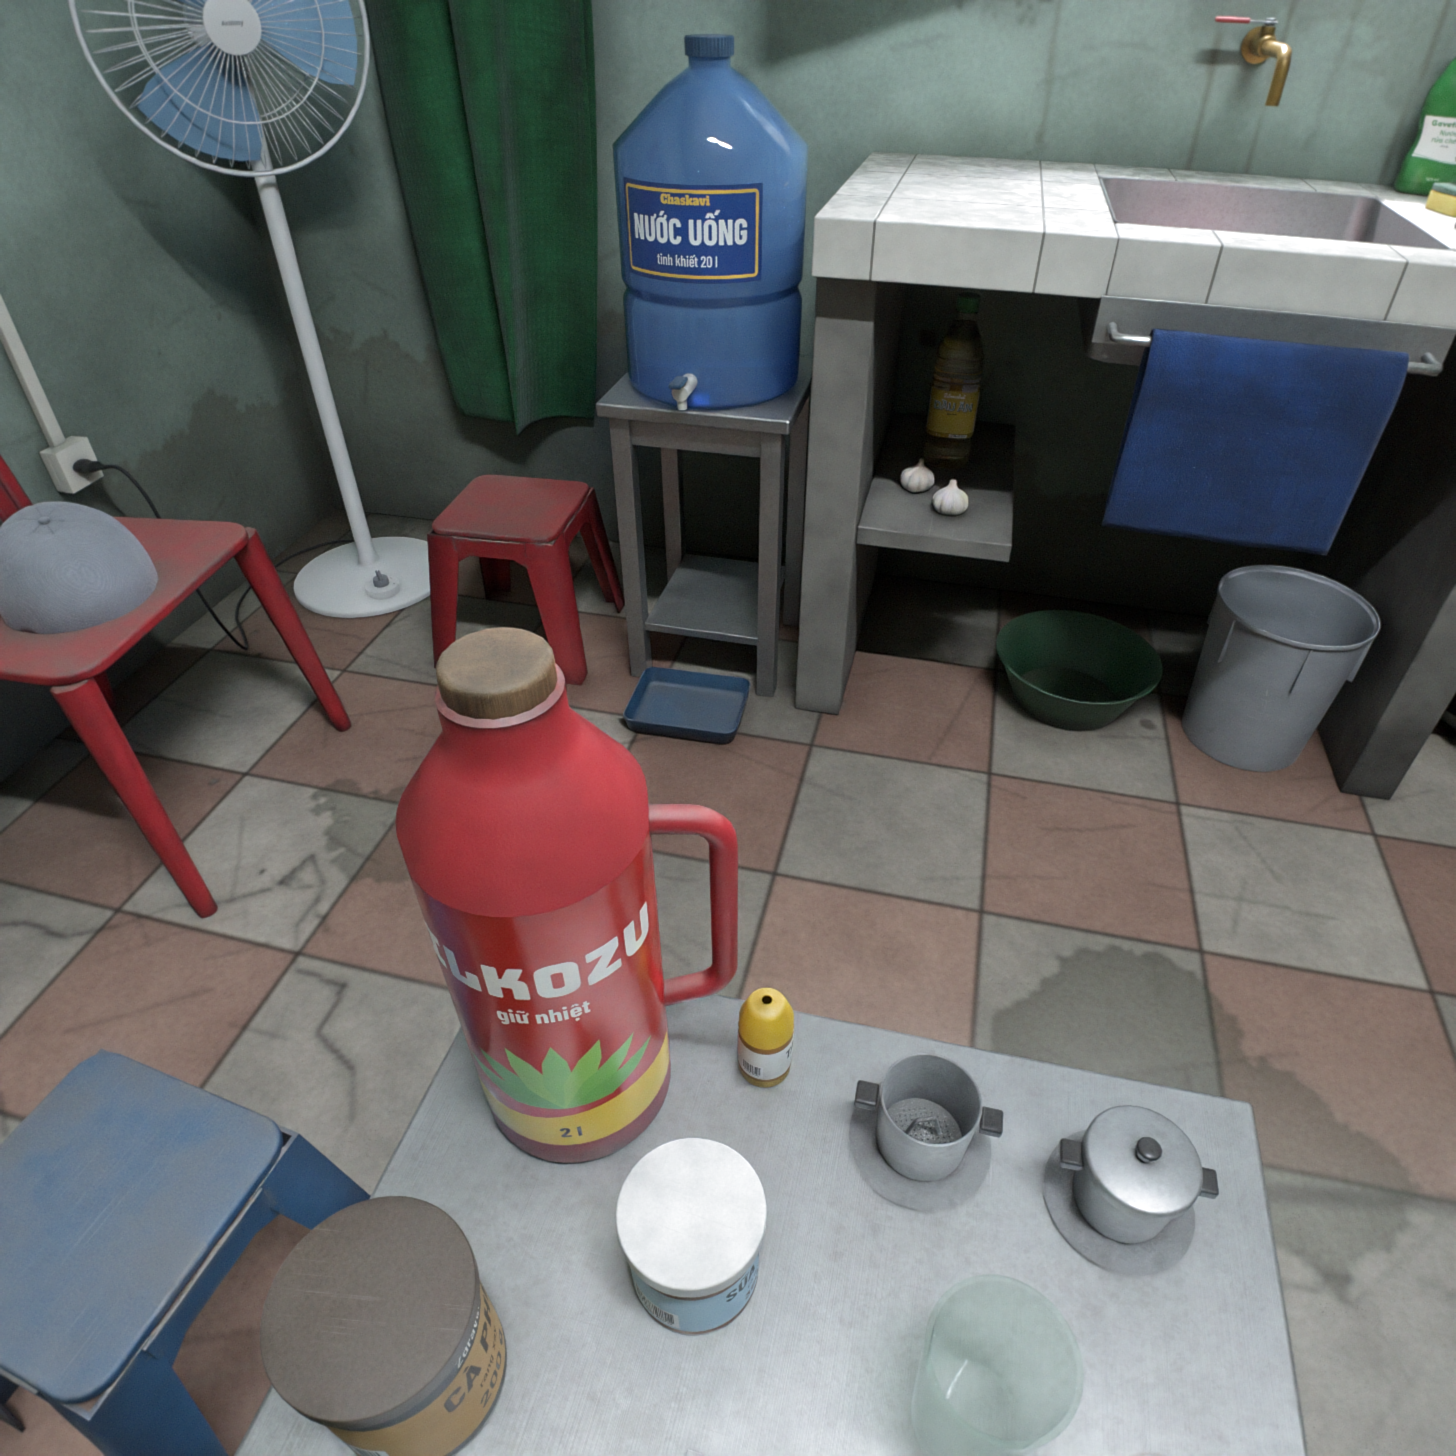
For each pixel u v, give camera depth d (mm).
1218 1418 482
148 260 1632
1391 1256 959
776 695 1703
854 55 1457
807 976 1237
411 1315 421
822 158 1560
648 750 1586
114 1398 642
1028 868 1383
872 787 1517
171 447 1756
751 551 2078
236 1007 1194
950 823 1455
